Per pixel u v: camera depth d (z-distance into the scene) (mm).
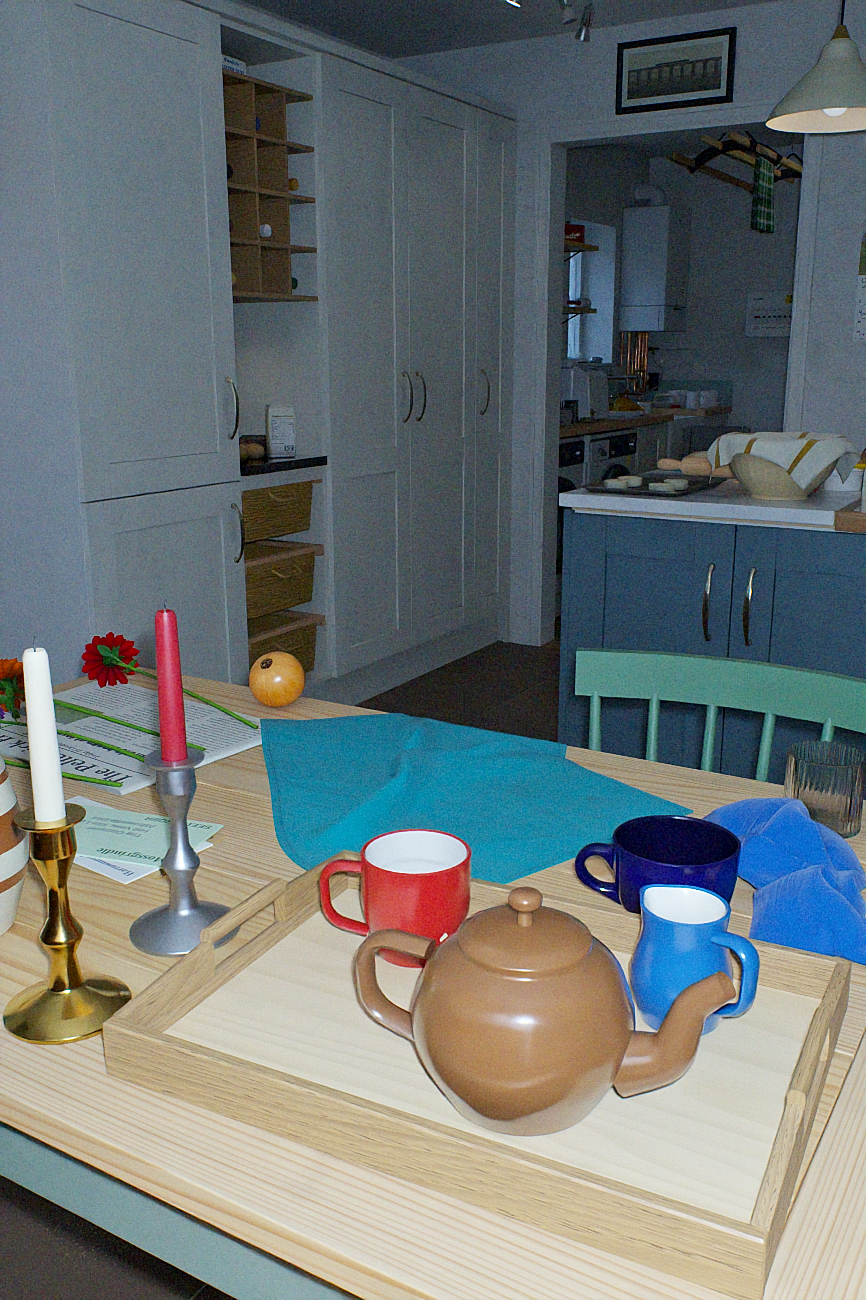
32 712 811
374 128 3739
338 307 3686
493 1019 688
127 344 2953
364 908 924
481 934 729
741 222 6991
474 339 4456
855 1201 682
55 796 829
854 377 4098
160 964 947
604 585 2681
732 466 2543
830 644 2449
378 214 3819
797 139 6550
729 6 4018
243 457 3469
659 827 1054
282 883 960
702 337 7265
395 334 3986
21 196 2771
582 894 1068
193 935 970
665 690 1488
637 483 2749
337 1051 814
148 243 2970
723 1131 730
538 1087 684
